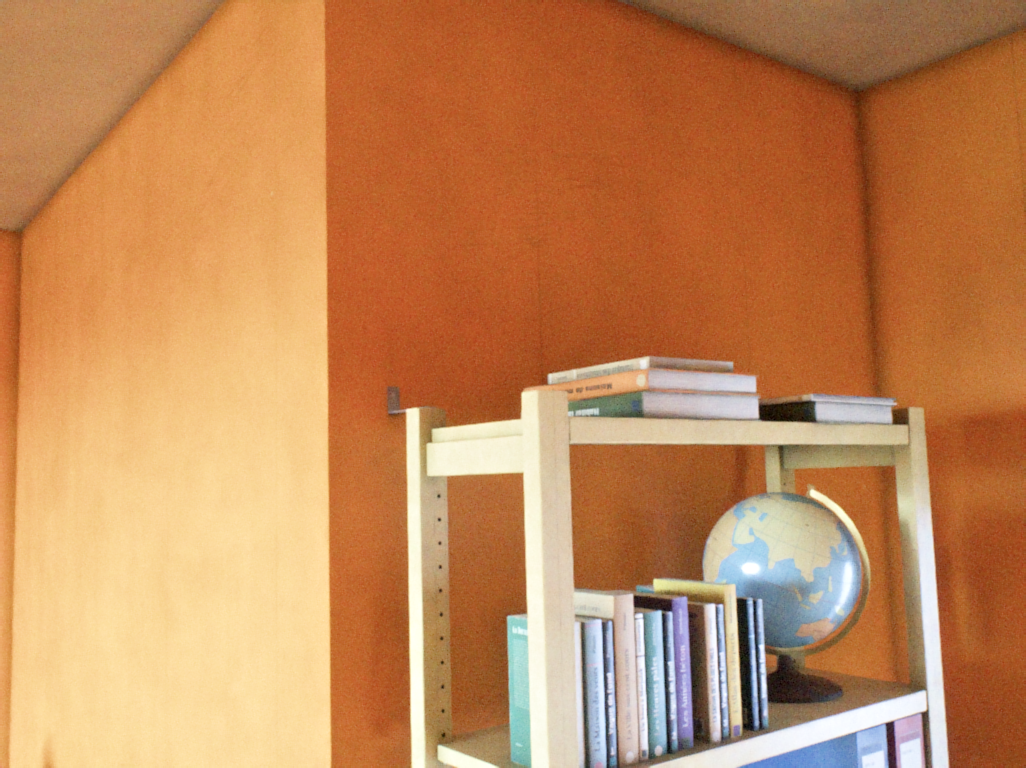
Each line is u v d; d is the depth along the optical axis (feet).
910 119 7.037
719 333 6.159
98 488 7.665
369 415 4.592
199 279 5.946
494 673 4.879
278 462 4.888
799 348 6.644
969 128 6.679
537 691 3.591
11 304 10.552
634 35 5.949
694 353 6.000
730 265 6.288
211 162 5.853
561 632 3.618
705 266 6.140
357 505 4.509
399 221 4.796
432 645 4.278
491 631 4.892
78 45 6.286
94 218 8.100
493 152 5.196
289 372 4.823
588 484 5.375
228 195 5.601
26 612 9.702
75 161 8.470
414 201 4.861
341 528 4.448
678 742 4.049
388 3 4.881
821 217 6.946
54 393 9.063
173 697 6.035
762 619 4.420
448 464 4.203
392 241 4.761
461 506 4.856
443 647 4.311
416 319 4.801
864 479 6.955
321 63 4.662
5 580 10.262
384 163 4.776
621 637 3.901
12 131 7.735
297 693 4.608
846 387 6.930
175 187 6.393
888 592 7.000
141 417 6.808
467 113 5.115
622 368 4.337
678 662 4.091
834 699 4.898
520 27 5.396
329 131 4.608
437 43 5.041
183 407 6.094
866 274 7.221
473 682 4.799
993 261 6.510
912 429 5.183
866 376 7.094
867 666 6.763
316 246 4.629
